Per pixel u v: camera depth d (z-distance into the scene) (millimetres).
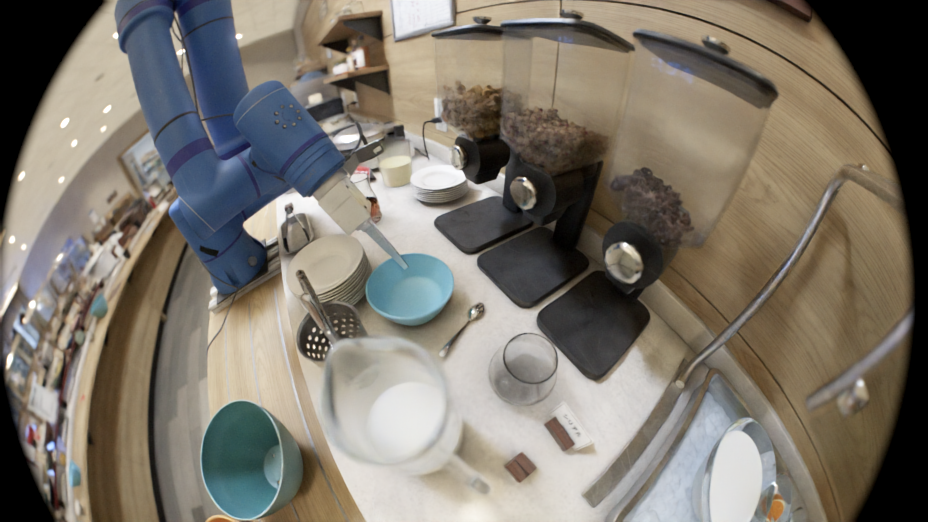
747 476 137
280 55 2551
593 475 269
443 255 546
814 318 118
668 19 128
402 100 900
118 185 1613
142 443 641
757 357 238
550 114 312
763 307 215
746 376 256
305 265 446
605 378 359
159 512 452
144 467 547
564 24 139
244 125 229
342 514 278
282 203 778
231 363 438
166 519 467
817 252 99
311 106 1253
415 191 653
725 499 133
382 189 755
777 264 174
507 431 323
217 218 295
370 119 1285
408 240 583
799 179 96
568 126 279
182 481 698
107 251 780
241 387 404
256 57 2290
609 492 249
